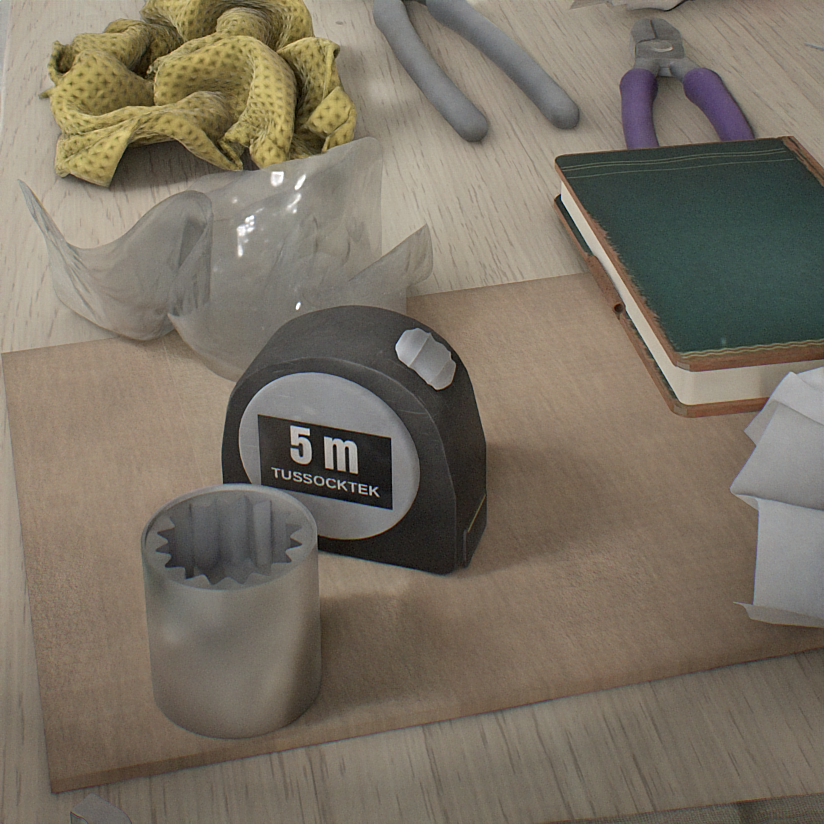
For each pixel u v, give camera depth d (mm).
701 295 598
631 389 582
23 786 431
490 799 422
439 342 496
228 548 461
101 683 458
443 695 450
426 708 446
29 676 468
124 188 749
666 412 569
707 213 656
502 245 691
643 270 616
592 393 581
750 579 489
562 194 706
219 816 420
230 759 436
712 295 598
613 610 479
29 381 598
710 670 462
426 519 487
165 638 433
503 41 860
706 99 793
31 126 814
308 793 426
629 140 756
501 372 595
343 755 438
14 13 961
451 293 647
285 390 483
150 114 730
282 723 440
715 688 456
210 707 434
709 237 638
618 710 449
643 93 795
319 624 448
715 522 514
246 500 458
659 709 449
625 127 770
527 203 725
